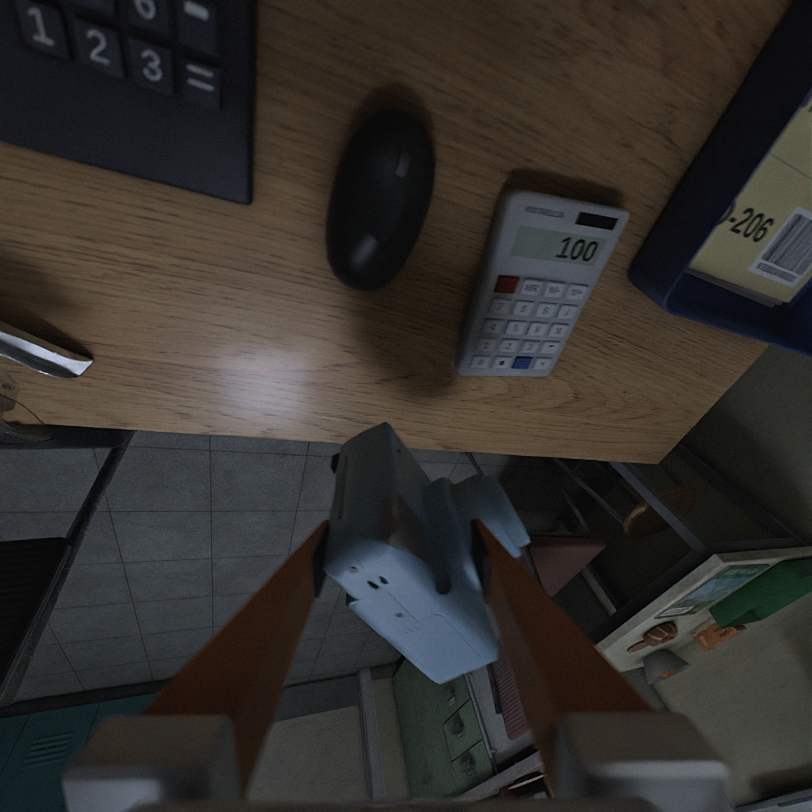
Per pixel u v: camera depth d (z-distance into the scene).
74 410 0.256
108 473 0.573
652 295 0.270
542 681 0.089
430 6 0.176
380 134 0.179
